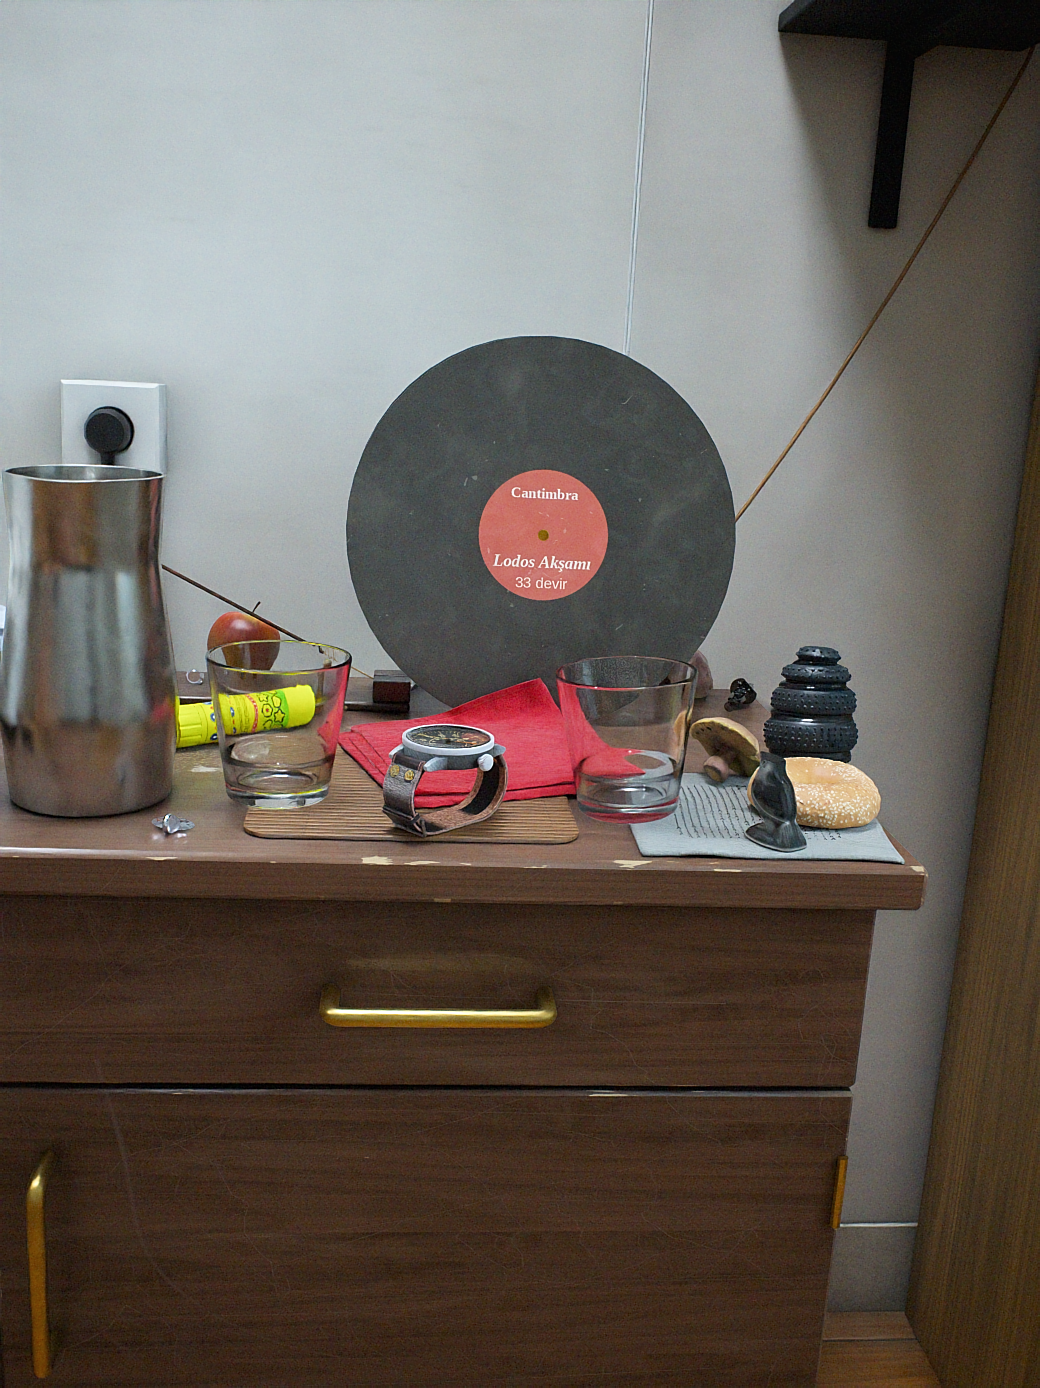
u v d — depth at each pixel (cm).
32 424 119.4
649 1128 84.8
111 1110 81.4
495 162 117.3
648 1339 88.6
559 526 103.6
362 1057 81.9
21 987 79.0
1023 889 124.0
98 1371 85.7
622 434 103.4
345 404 121.2
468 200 117.9
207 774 89.9
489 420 102.4
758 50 116.9
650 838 81.7
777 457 125.6
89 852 75.6
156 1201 83.1
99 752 79.2
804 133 118.9
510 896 78.1
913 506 127.8
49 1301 84.2
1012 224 122.3
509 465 102.9
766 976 82.9
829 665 94.3
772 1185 86.5
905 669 131.7
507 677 104.4
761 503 126.6
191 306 118.1
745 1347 89.4
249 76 114.0
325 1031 81.3
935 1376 139.6
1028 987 122.4
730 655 129.9
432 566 103.1
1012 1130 124.5
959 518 128.5
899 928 138.4
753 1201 86.7
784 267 121.5
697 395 123.6
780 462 122.8
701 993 82.8
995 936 129.4
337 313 119.3
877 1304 148.6
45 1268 79.8
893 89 117.5
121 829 79.0
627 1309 87.9
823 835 83.7
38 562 77.3
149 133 114.5
